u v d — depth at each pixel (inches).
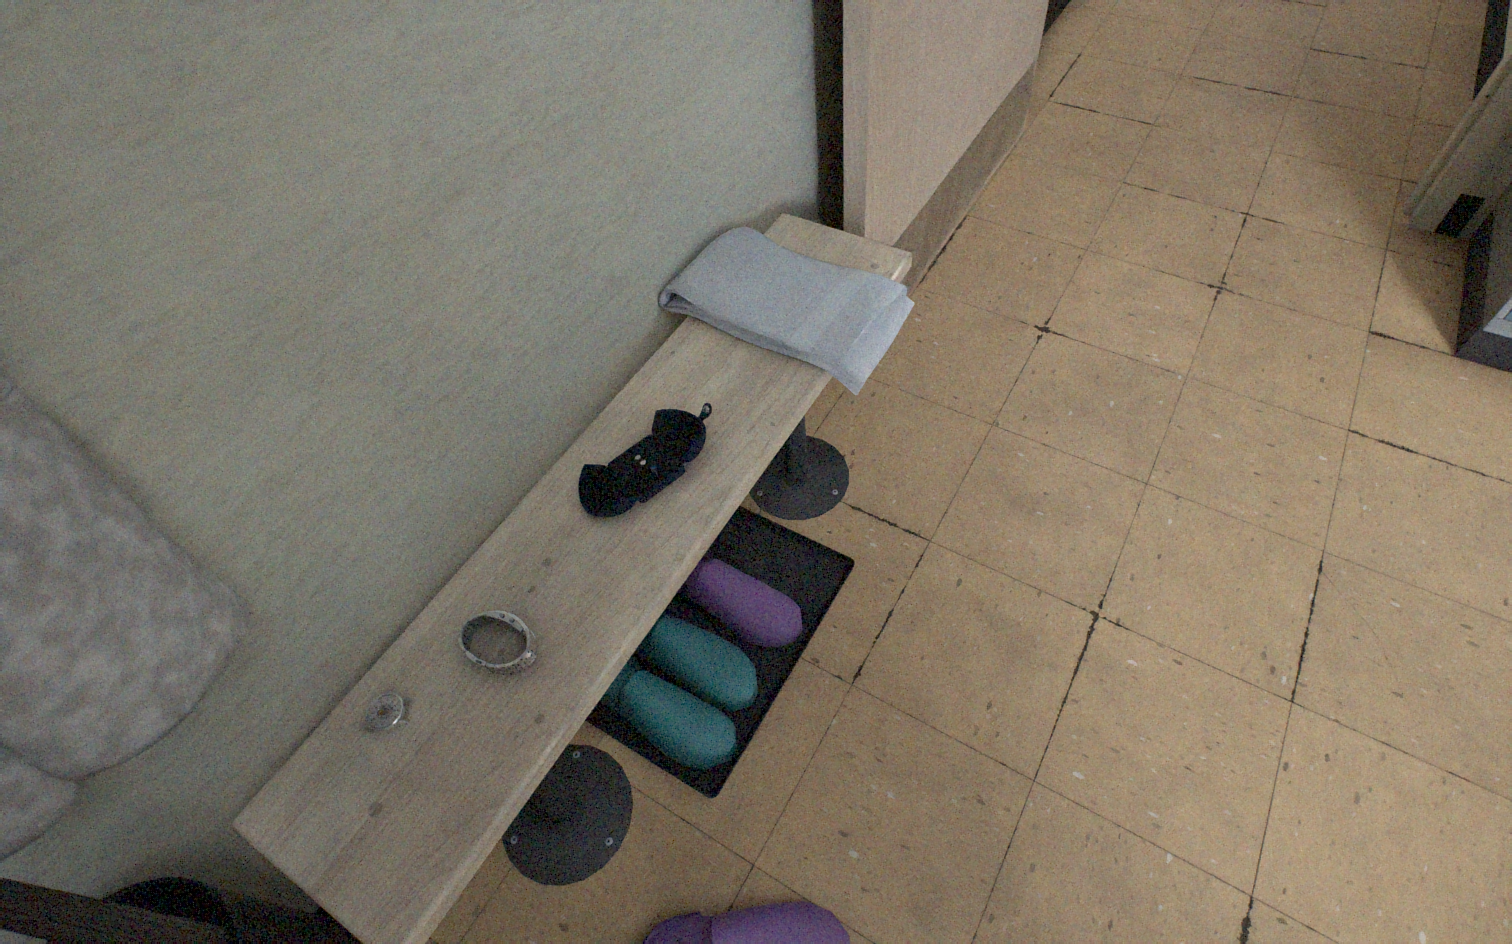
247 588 30.58
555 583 36.92
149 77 21.88
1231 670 50.14
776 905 42.15
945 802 46.42
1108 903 42.82
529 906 44.34
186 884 28.15
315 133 26.38
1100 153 84.85
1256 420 62.00
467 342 35.88
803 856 45.11
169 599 23.79
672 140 43.44
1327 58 93.99
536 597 36.53
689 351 45.61
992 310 71.13
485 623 35.51
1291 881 42.96
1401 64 92.21
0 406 19.73
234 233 25.32
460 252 33.60
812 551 57.01
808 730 49.45
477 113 31.70
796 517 58.83
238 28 23.29
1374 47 94.85
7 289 20.94
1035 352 67.73
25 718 20.40
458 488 38.92
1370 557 54.32
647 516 38.90
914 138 58.65
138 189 22.62
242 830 31.01
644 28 38.20
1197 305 70.07
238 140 24.41
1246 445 60.60
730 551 57.41
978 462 61.11
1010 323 70.01
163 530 24.74
